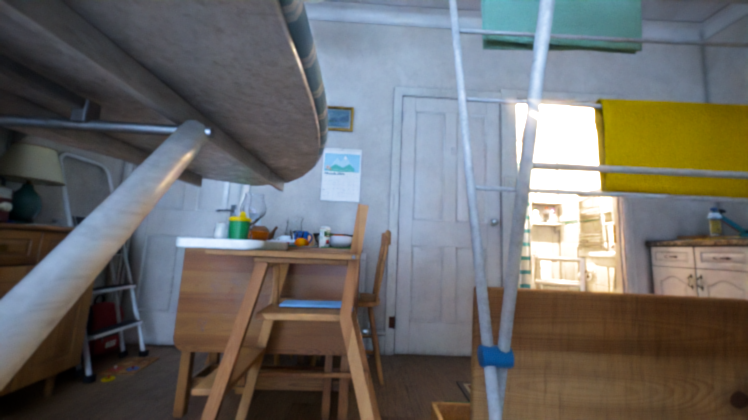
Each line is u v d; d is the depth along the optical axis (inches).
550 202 177.81
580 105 19.75
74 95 9.85
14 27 7.38
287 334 56.84
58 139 15.63
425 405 63.46
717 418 23.62
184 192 99.26
